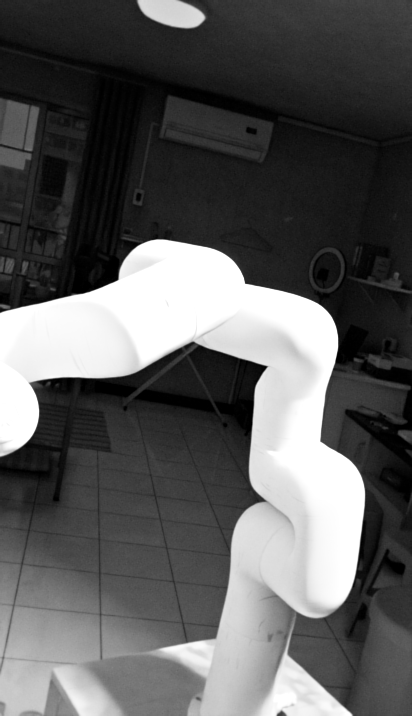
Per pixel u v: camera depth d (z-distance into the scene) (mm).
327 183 5616
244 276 5658
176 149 5365
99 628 2444
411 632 2054
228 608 933
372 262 5050
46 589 2615
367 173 5654
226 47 3887
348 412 4210
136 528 3302
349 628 2742
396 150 5306
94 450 4249
